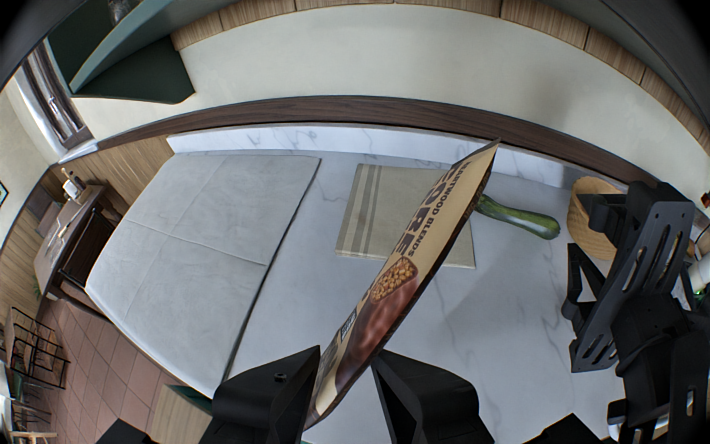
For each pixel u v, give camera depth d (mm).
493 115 336
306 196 401
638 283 62
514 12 186
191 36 299
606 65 170
